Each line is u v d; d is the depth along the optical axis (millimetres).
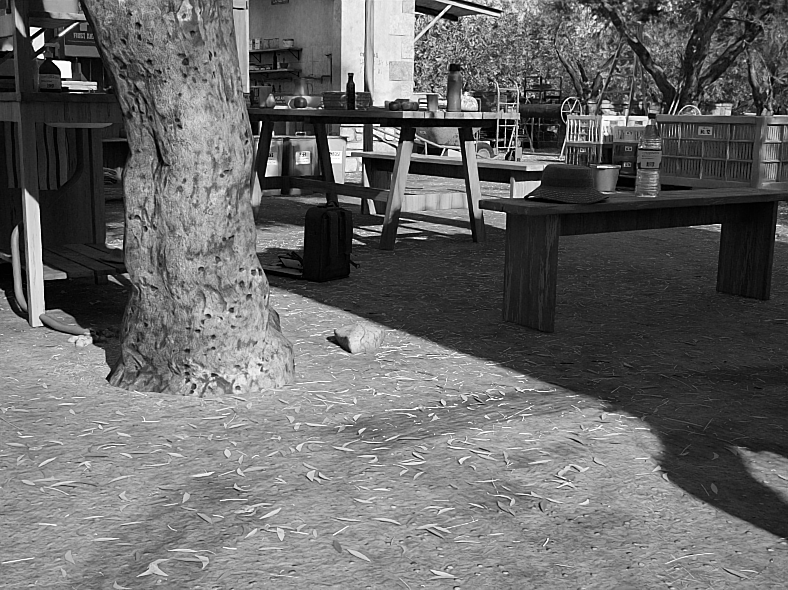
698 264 5000
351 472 2061
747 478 2065
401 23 11648
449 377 2804
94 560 1641
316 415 2438
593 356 3080
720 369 2946
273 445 2218
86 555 1659
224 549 1691
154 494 1926
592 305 3893
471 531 1782
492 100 19982
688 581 1606
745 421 2448
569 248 5517
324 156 6880
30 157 3243
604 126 10047
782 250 5577
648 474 2078
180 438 2256
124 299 3857
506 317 3569
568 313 3727
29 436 2247
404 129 5270
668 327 3505
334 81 11425
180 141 2310
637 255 5270
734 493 1984
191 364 2564
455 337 3303
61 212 4222
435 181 10532
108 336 3210
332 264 4288
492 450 2212
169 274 2466
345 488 1975
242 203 2467
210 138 2321
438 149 13539
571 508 1893
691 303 3961
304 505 1885
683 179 8960
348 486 1985
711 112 24250
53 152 4048
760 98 20613
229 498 1911
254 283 2554
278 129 13420
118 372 2691
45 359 2929
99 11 2242
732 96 38757
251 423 2369
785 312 3820
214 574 1599
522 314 3492
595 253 5333
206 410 2467
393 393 2635
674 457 2184
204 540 1725
